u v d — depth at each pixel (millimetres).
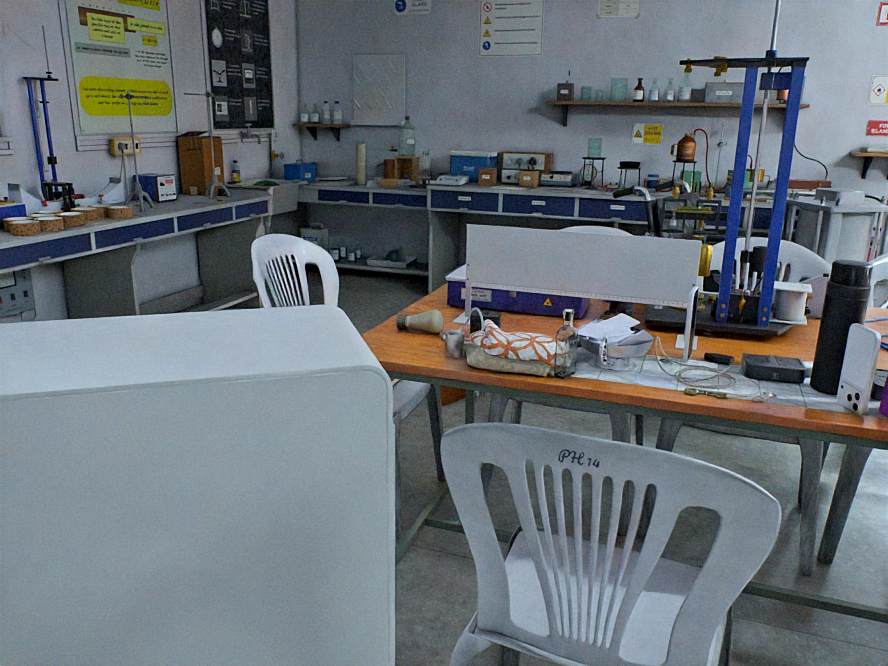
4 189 3425
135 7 4043
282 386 1083
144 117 4203
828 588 2041
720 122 4769
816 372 1361
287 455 1117
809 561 2080
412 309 1886
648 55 4805
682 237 3182
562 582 1344
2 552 1030
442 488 2277
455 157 5157
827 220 3542
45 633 1083
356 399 1125
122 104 4036
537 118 5154
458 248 5585
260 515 1132
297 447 1118
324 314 1380
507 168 5078
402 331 1696
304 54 5613
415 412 3179
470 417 2454
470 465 1088
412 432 2981
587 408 2237
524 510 1043
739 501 936
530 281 1730
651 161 4976
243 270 4695
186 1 4422
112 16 3900
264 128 5339
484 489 2407
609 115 4987
